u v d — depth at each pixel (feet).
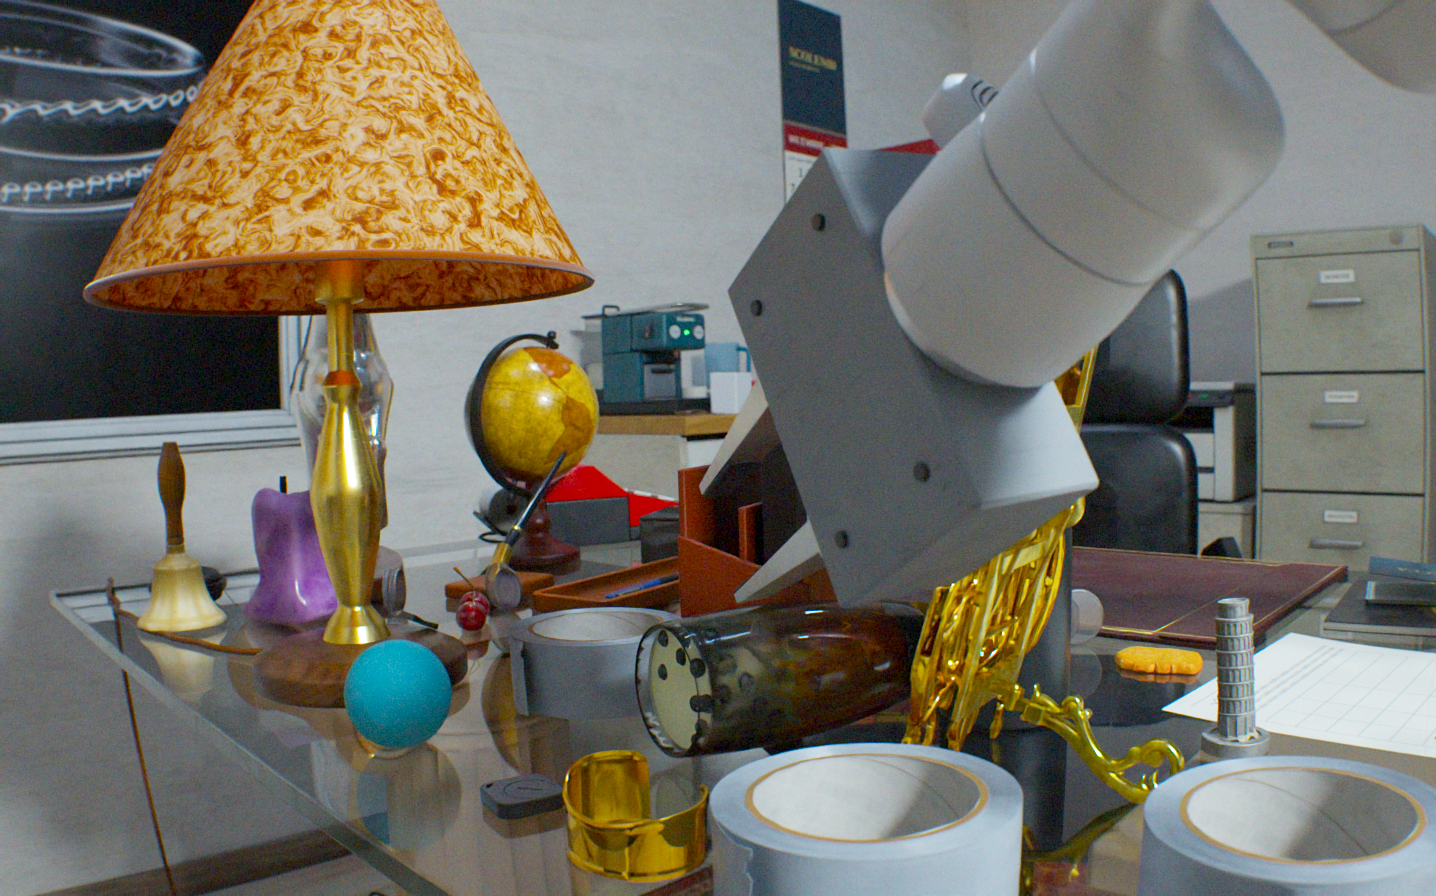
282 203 1.721
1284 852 1.128
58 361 5.346
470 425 3.788
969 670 1.462
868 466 1.146
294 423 6.424
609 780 1.444
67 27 5.228
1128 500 5.112
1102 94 0.778
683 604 2.389
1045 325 0.942
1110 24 0.736
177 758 5.880
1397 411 7.545
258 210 1.711
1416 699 1.725
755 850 1.057
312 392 3.098
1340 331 7.848
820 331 1.201
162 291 2.328
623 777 1.448
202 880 5.904
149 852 5.692
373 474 2.229
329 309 2.203
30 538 5.247
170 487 2.704
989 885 1.048
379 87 1.893
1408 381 7.465
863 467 1.154
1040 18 11.736
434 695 1.752
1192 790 1.103
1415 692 1.766
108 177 5.516
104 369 5.560
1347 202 9.473
